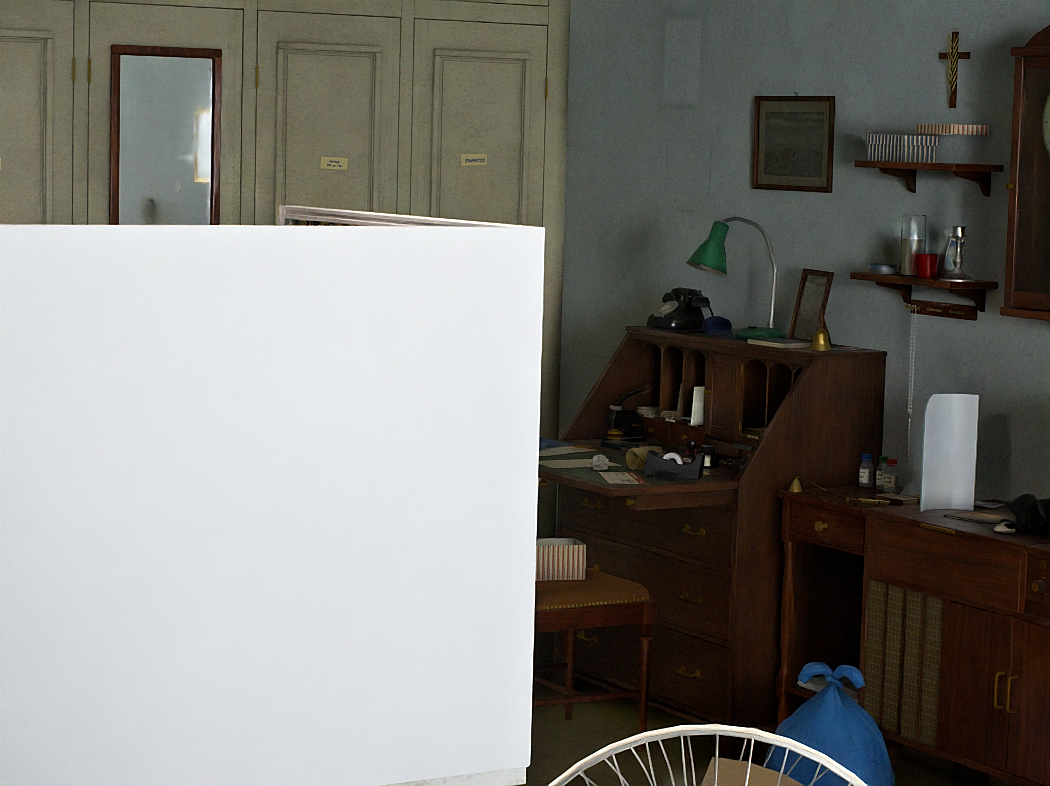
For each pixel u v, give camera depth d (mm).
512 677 3390
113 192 7351
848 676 5795
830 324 6958
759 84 7214
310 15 7630
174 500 3104
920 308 6595
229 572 3154
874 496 6488
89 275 3015
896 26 6666
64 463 3024
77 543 3043
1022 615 5653
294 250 3154
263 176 7606
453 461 3307
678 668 6807
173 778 3143
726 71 7356
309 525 3205
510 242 3317
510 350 3334
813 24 6983
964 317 6442
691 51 7511
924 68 6571
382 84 7782
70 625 3049
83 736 3074
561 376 8227
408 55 7818
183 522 3113
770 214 7188
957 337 6490
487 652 3365
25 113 7196
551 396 8222
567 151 8150
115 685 3089
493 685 3376
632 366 7399
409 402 3263
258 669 3189
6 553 2997
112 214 7357
